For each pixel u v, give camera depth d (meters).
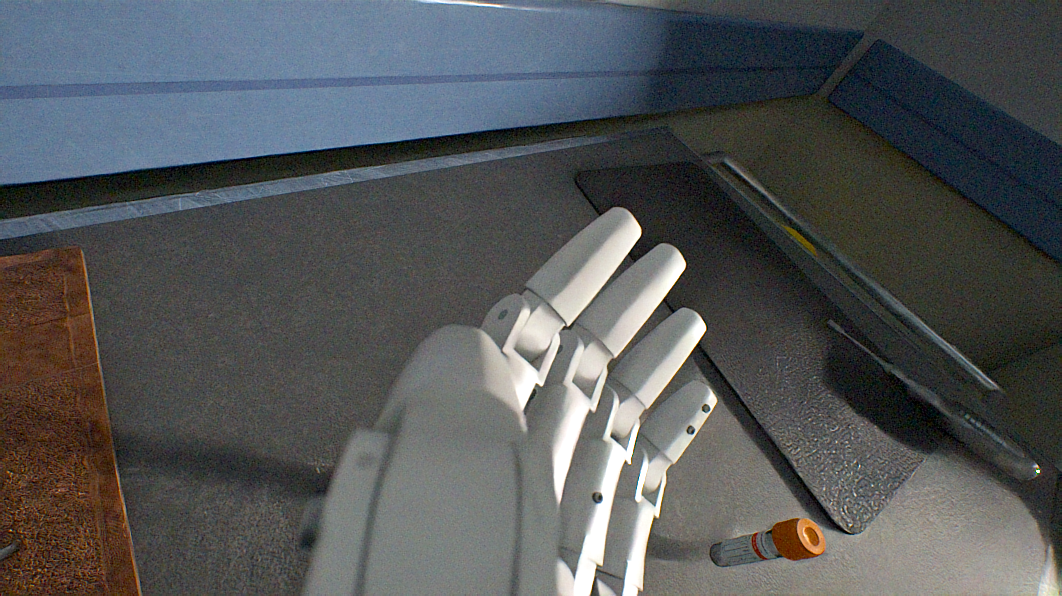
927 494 0.349
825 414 0.365
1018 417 0.742
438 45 0.392
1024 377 0.851
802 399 0.367
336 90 0.370
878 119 0.989
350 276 0.312
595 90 0.566
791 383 0.375
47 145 0.287
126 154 0.316
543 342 0.095
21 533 0.181
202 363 0.247
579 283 0.095
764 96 0.888
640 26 0.523
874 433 0.368
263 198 0.332
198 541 0.199
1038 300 0.891
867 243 1.097
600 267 0.097
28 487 0.190
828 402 0.375
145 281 0.266
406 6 0.350
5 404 0.206
